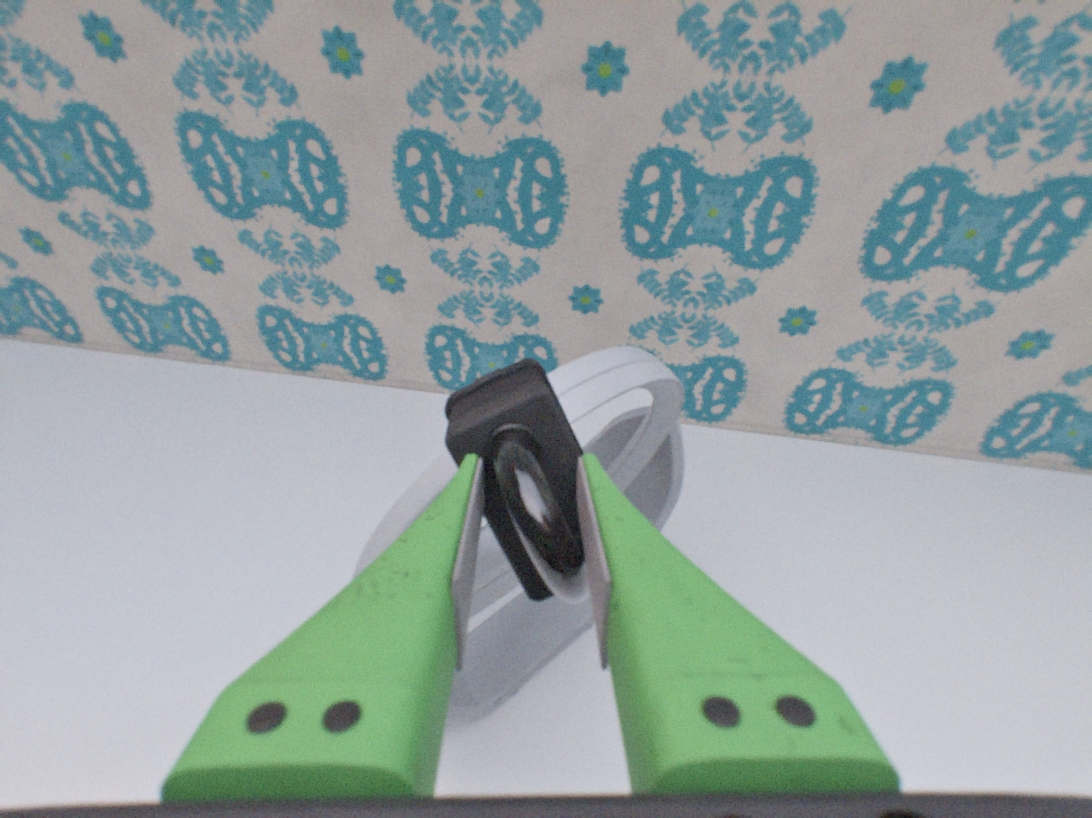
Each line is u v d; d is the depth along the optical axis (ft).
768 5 1.139
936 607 1.561
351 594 0.304
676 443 1.254
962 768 1.304
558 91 1.314
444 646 0.292
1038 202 1.316
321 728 0.223
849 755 0.212
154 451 1.917
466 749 1.322
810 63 1.196
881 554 1.669
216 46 1.370
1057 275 1.428
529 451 0.453
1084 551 1.681
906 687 1.421
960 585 1.605
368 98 1.396
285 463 1.885
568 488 0.520
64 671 1.437
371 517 1.745
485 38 1.262
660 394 1.047
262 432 1.976
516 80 1.312
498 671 1.388
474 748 1.324
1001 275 1.451
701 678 0.246
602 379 0.820
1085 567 1.646
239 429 1.985
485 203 1.542
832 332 1.651
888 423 1.861
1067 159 1.246
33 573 1.617
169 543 1.682
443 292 1.779
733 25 1.172
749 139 1.320
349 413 2.039
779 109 1.266
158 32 1.369
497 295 1.753
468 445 0.502
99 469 1.865
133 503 1.776
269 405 2.064
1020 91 1.173
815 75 1.210
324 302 1.891
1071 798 0.187
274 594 1.576
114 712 1.374
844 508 1.776
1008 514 1.765
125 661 1.454
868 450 1.935
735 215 1.452
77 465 1.876
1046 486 1.838
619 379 0.833
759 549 1.678
